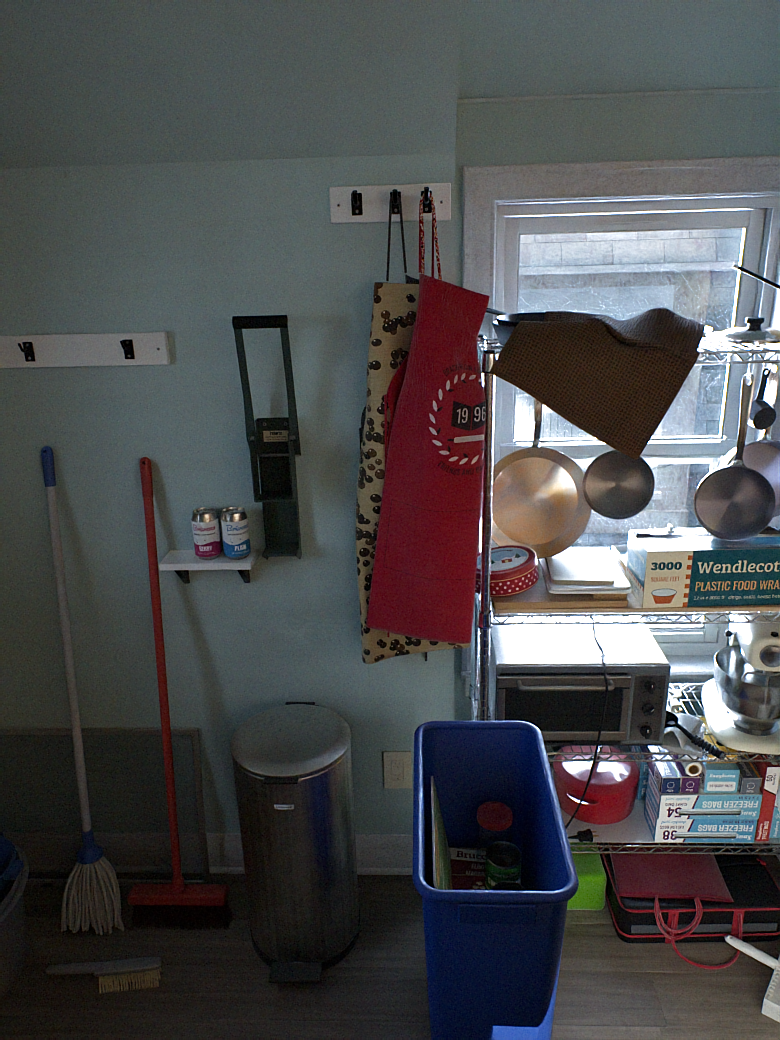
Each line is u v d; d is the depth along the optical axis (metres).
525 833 1.796
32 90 1.566
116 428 1.926
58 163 1.722
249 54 1.495
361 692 2.150
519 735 1.745
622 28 1.787
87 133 1.654
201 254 1.780
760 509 1.915
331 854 1.935
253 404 1.892
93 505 1.997
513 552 2.032
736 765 2.108
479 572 1.961
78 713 2.074
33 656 2.154
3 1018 1.927
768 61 1.855
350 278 1.785
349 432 1.906
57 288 1.819
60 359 1.856
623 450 1.776
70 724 2.224
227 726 2.205
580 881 2.152
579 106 1.950
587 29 1.789
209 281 1.800
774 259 2.121
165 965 2.057
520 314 1.969
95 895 2.122
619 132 1.966
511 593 1.946
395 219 1.722
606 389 1.738
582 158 1.989
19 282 1.818
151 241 1.775
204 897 2.128
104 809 2.272
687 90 1.922
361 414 1.889
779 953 2.040
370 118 1.616
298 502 1.972
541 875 1.580
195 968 2.046
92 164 1.724
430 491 1.771
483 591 1.927
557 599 1.942
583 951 2.062
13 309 1.839
